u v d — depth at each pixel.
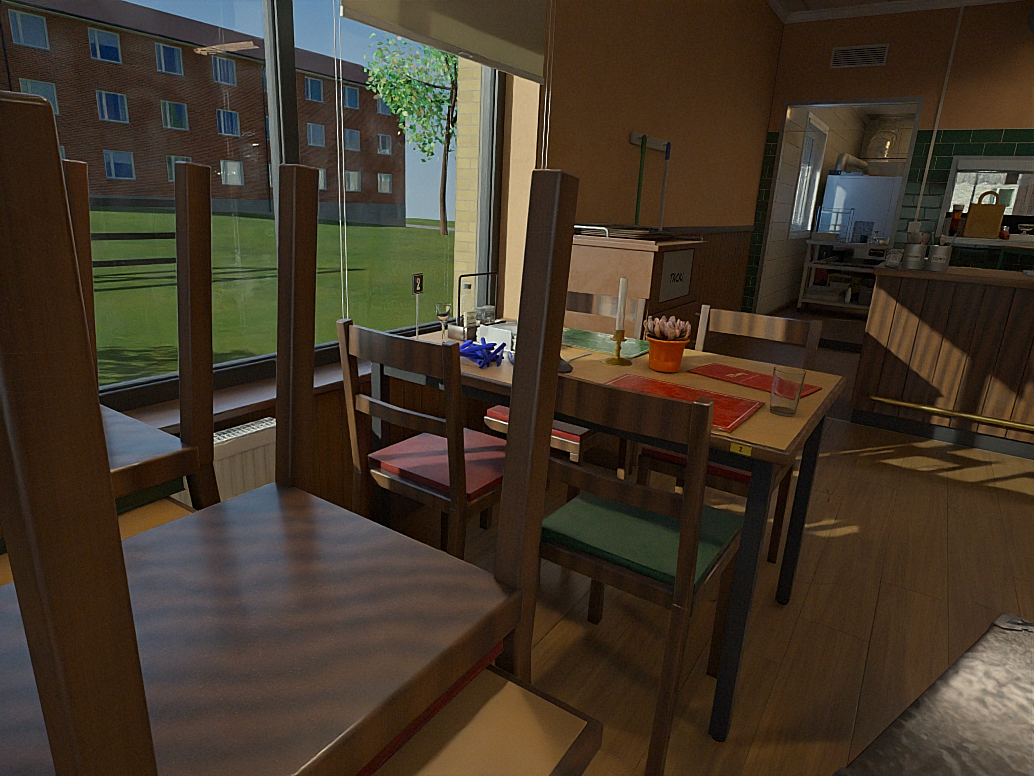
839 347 5.773
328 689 0.482
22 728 0.435
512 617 0.614
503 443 1.912
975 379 3.328
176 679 0.484
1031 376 3.196
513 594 0.612
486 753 0.513
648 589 1.284
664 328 1.687
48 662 0.275
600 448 2.915
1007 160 4.745
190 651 0.514
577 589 1.994
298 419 0.793
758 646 1.775
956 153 5.014
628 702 1.551
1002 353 3.242
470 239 4.738
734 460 1.296
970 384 3.345
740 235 5.641
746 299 6.136
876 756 1.007
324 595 0.594
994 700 1.139
